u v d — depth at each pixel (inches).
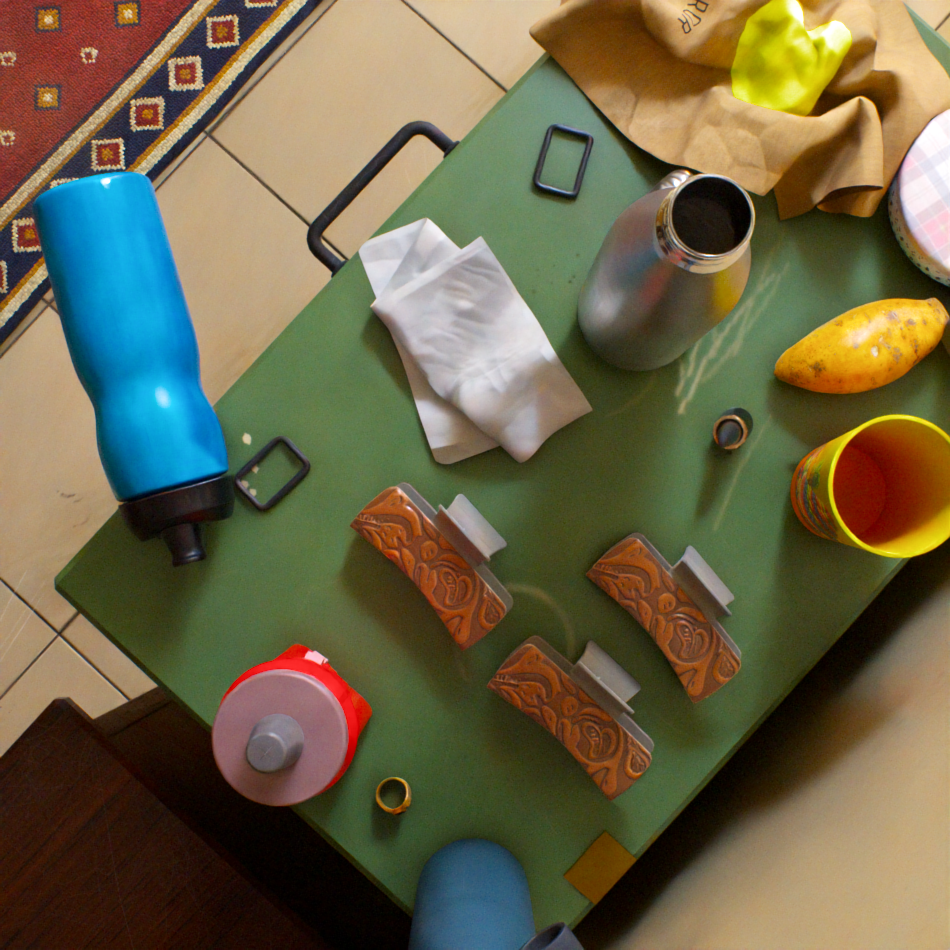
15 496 56.62
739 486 34.49
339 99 57.26
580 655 34.33
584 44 34.51
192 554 32.09
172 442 31.50
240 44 56.90
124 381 31.51
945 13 57.34
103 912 37.99
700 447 34.53
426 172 57.09
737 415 34.03
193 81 56.84
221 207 57.10
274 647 34.36
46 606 56.40
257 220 57.07
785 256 34.73
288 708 26.03
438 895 29.40
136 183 31.86
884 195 34.78
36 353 56.88
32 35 57.16
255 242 57.03
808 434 34.54
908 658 34.96
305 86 57.29
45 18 57.19
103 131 56.83
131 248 31.45
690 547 34.23
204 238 57.05
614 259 26.64
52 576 56.46
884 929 24.63
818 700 38.60
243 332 56.87
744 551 34.42
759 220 34.77
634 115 34.66
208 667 34.35
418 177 57.08
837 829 30.19
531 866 34.11
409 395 34.60
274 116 57.24
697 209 28.32
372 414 34.59
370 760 34.24
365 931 42.71
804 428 34.54
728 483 34.49
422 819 34.17
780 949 27.76
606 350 32.32
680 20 33.12
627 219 26.35
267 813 45.48
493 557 34.44
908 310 33.04
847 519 34.30
